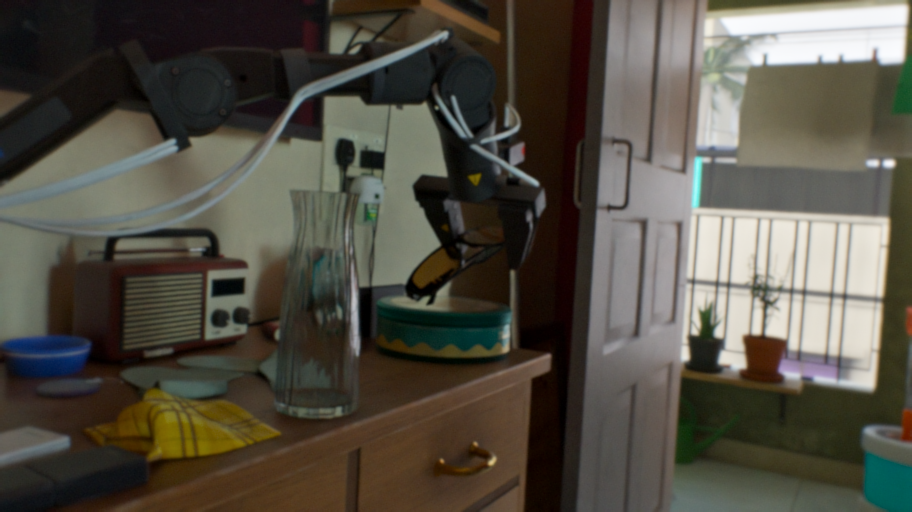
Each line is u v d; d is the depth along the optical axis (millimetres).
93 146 957
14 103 868
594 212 1492
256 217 1214
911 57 2581
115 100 625
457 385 876
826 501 2920
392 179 1537
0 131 595
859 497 2987
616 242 1628
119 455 526
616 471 1757
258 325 1202
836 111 2710
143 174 1025
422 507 869
